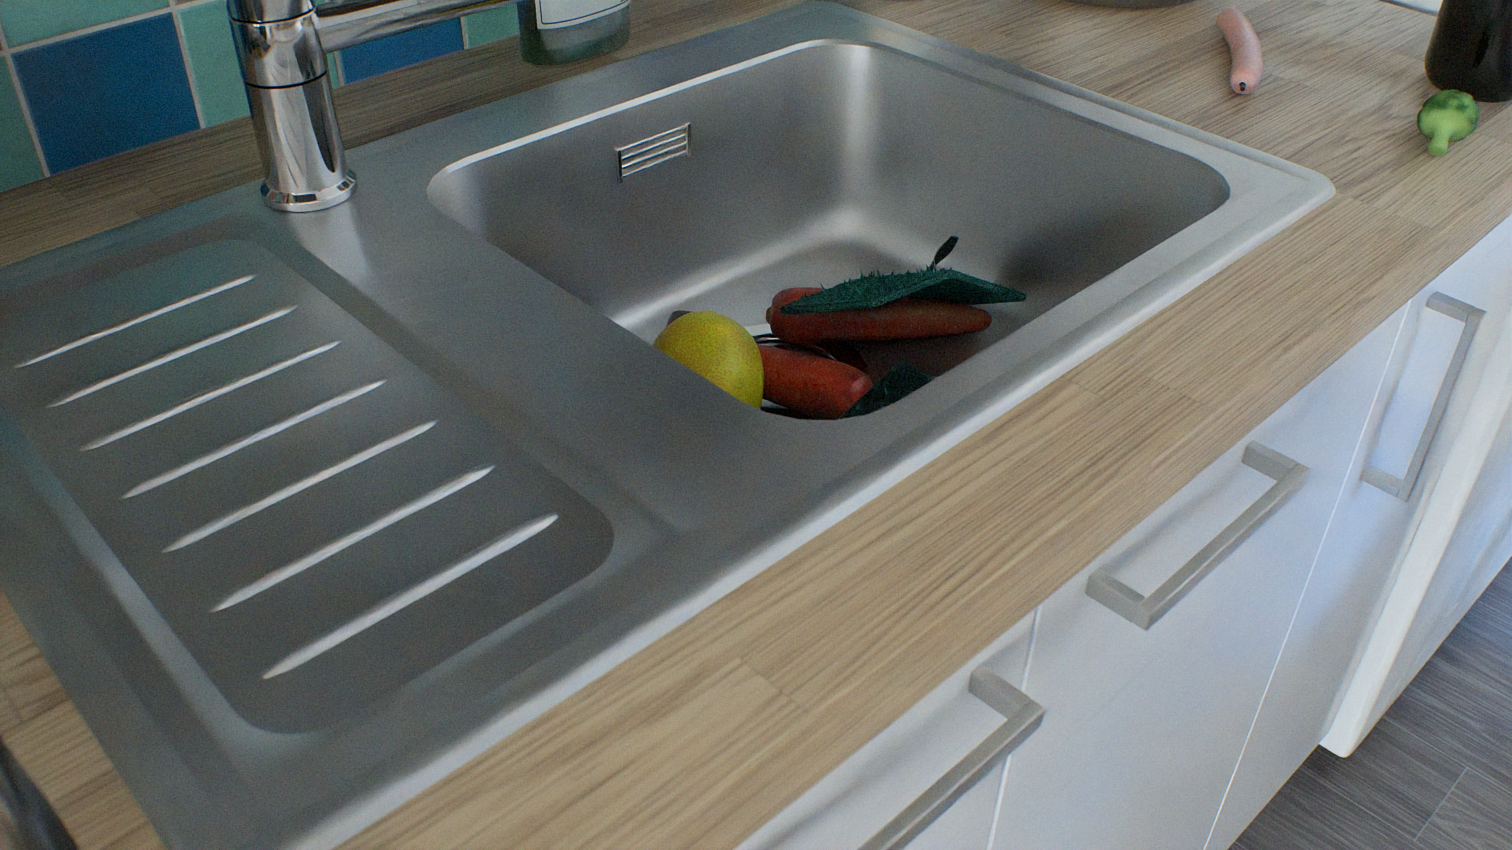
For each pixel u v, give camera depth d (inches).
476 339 24.25
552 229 33.20
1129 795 34.40
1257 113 33.50
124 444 21.99
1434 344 35.99
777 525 19.95
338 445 22.01
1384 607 52.27
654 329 36.01
